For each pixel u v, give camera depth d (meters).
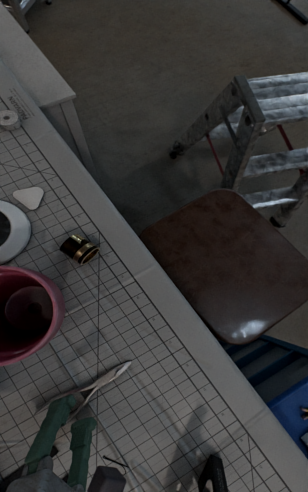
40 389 0.402
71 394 0.391
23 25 1.680
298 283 0.697
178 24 1.853
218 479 0.353
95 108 1.630
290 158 1.016
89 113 1.618
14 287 0.410
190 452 0.394
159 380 0.416
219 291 0.678
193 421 0.405
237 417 0.410
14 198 0.476
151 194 1.509
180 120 1.650
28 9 1.660
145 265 0.461
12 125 0.499
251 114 0.767
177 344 0.431
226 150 1.618
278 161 1.007
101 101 1.646
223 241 0.713
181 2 1.909
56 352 0.416
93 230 0.471
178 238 0.706
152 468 0.386
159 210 1.488
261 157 1.006
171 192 1.521
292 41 1.887
